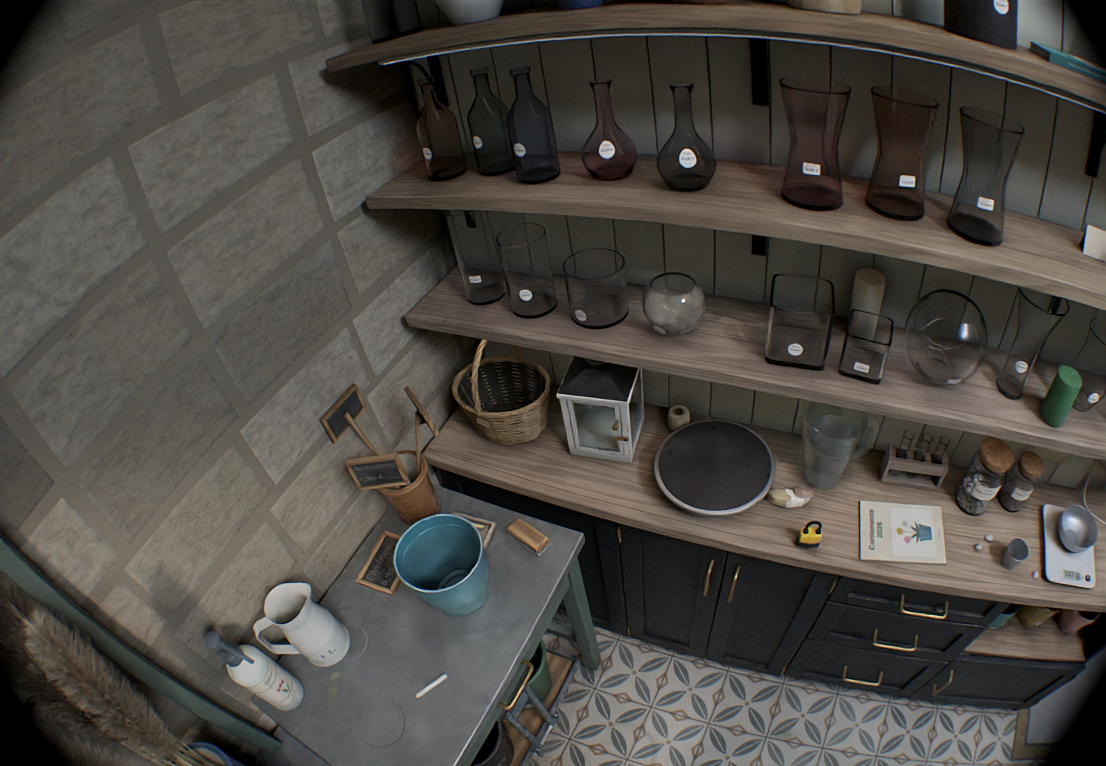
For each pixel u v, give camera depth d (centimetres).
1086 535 79.6
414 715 91.7
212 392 85.7
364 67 101.2
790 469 120.2
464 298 127.1
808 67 75.9
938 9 57.7
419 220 129.2
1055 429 69.6
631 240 114.9
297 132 91.2
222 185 79.4
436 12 96.7
